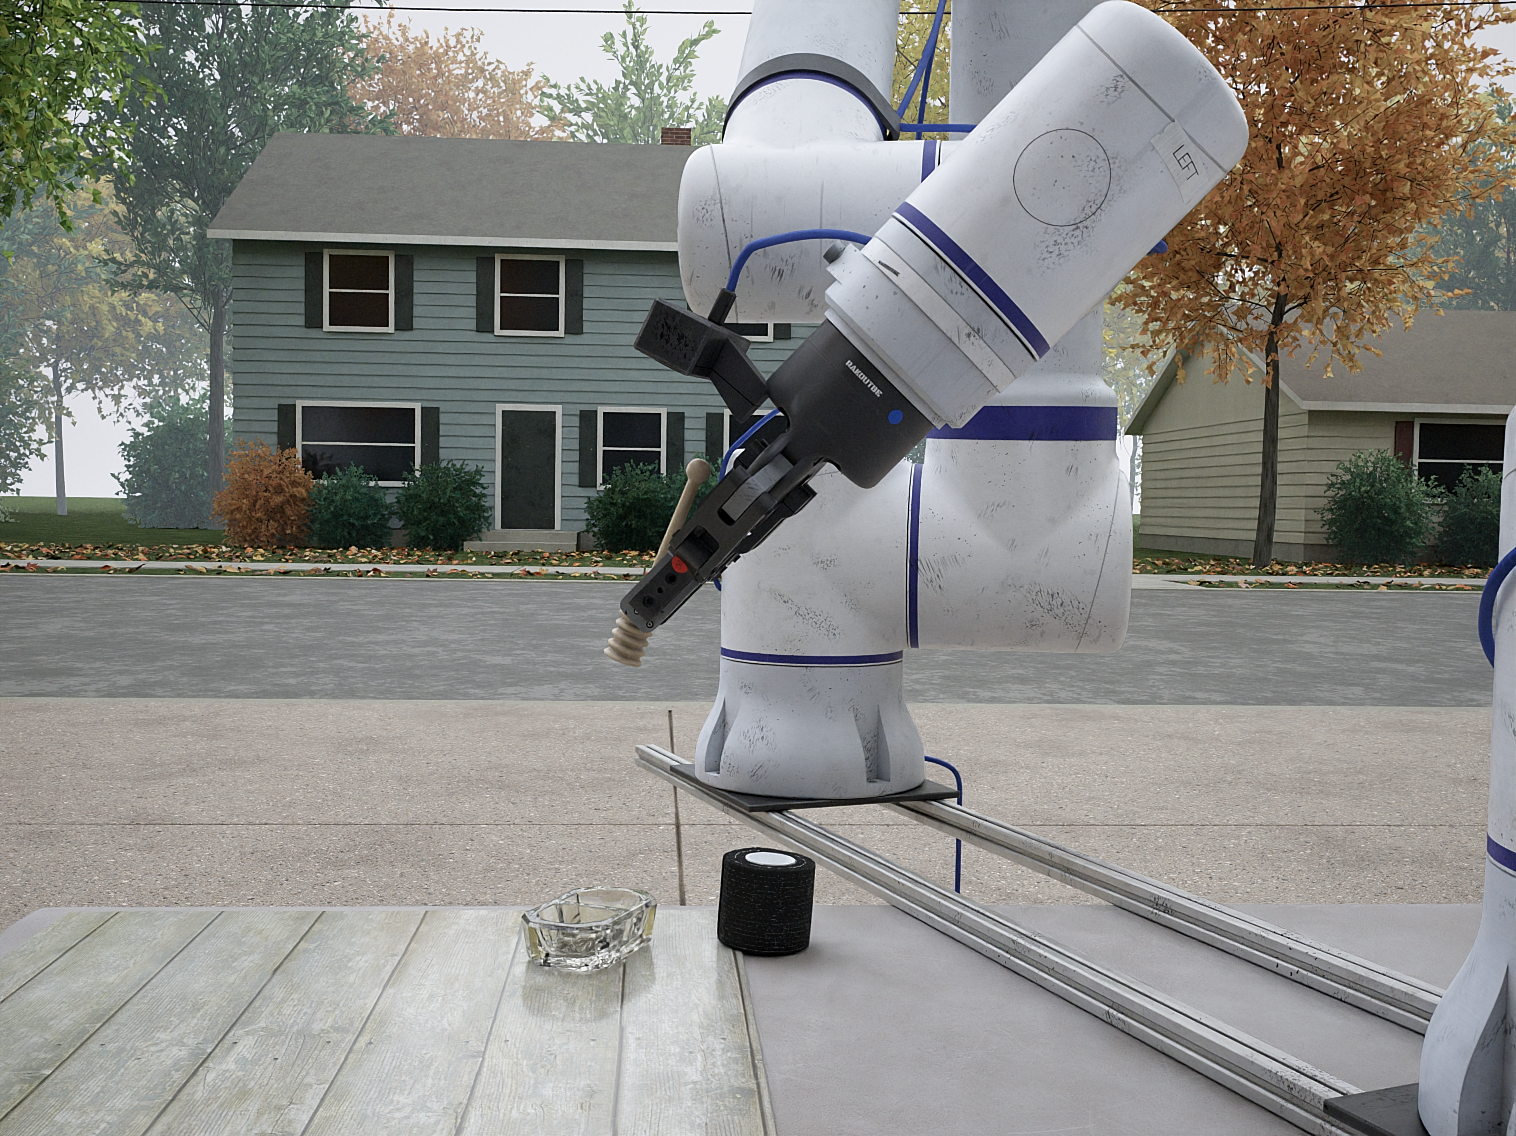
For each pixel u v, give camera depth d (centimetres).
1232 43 2090.4
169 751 470.3
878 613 122.0
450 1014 75.6
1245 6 2068.2
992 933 86.7
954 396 69.5
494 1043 71.7
